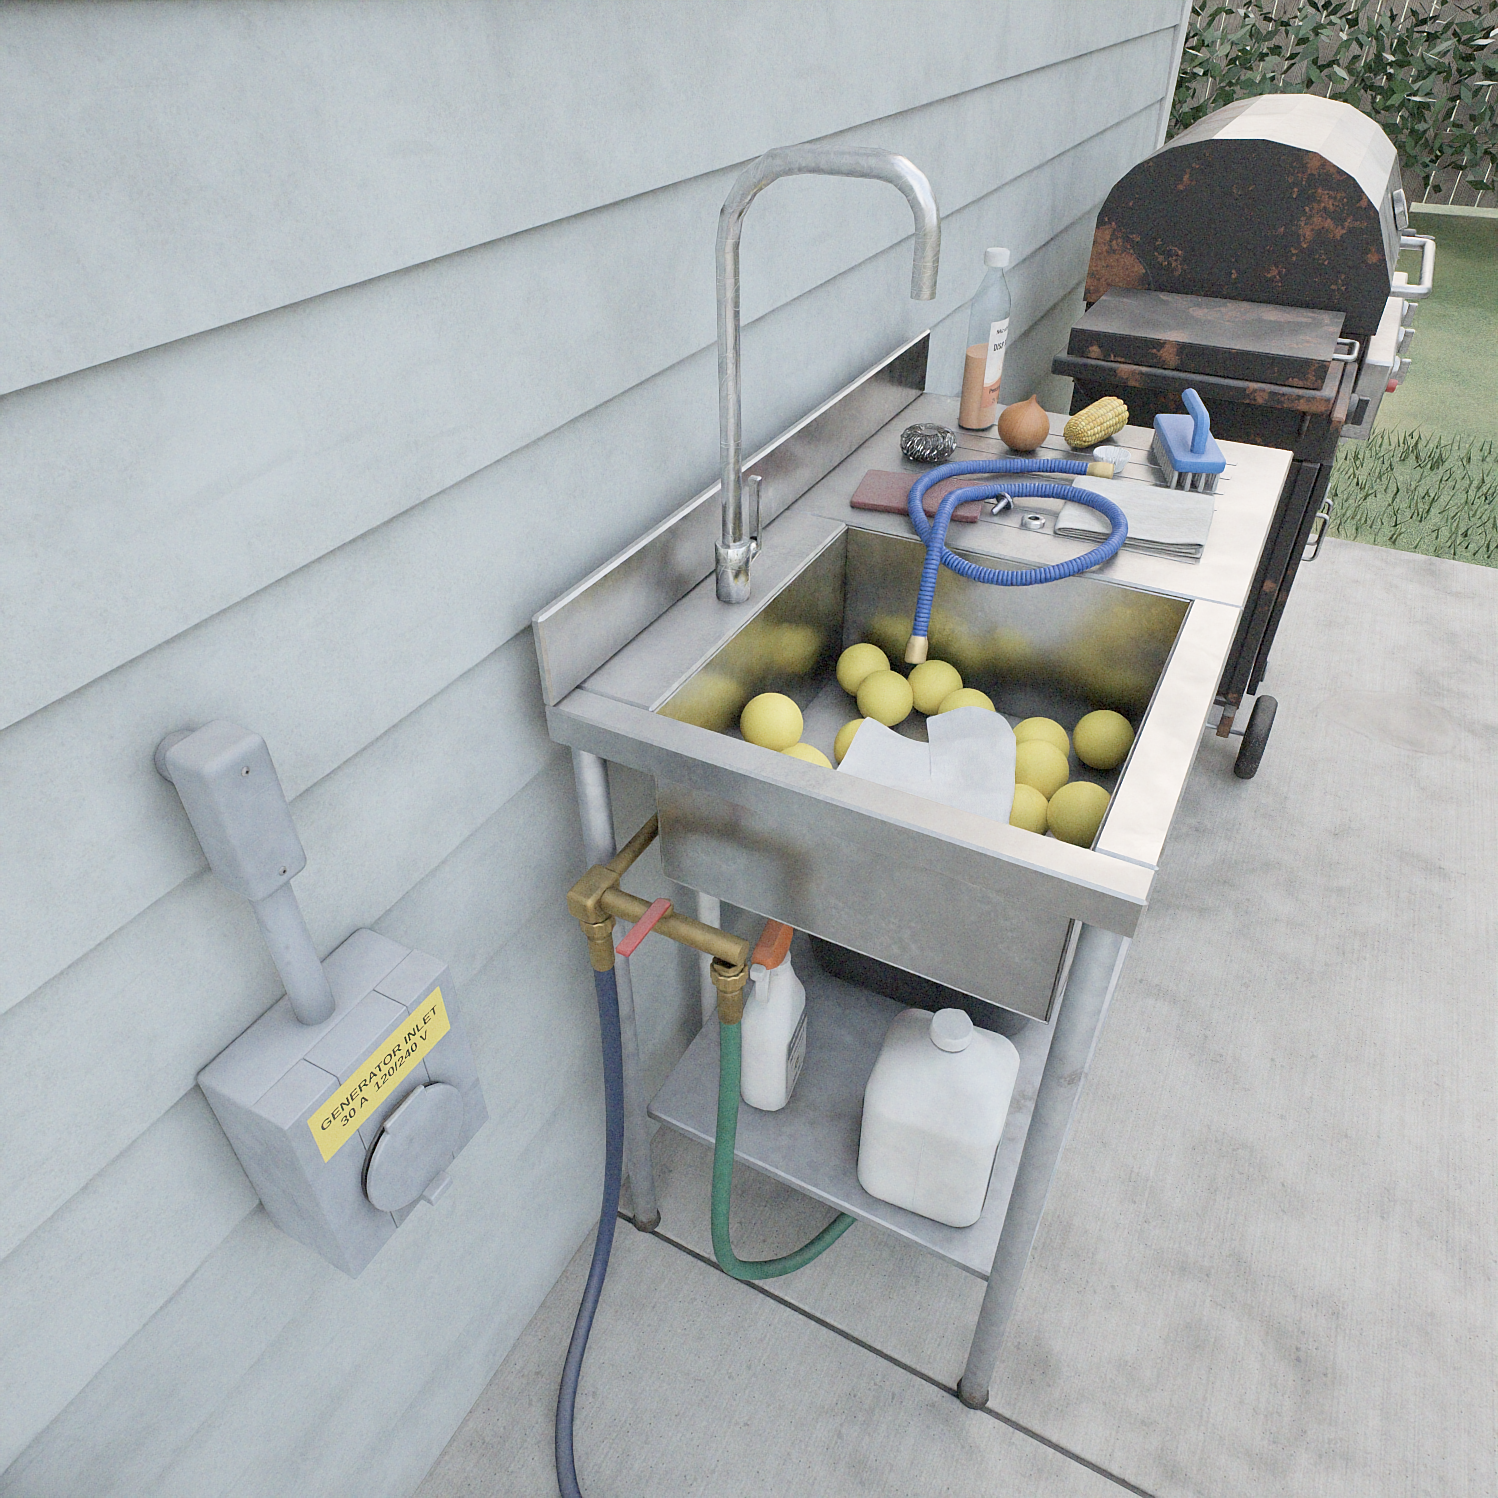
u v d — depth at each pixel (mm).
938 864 809
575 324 871
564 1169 1307
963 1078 1118
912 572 1216
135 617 595
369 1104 762
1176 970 1821
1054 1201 1490
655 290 958
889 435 1434
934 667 1225
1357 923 1904
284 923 697
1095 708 1198
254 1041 746
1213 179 1735
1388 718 2402
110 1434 759
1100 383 2001
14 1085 616
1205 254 1797
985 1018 1387
